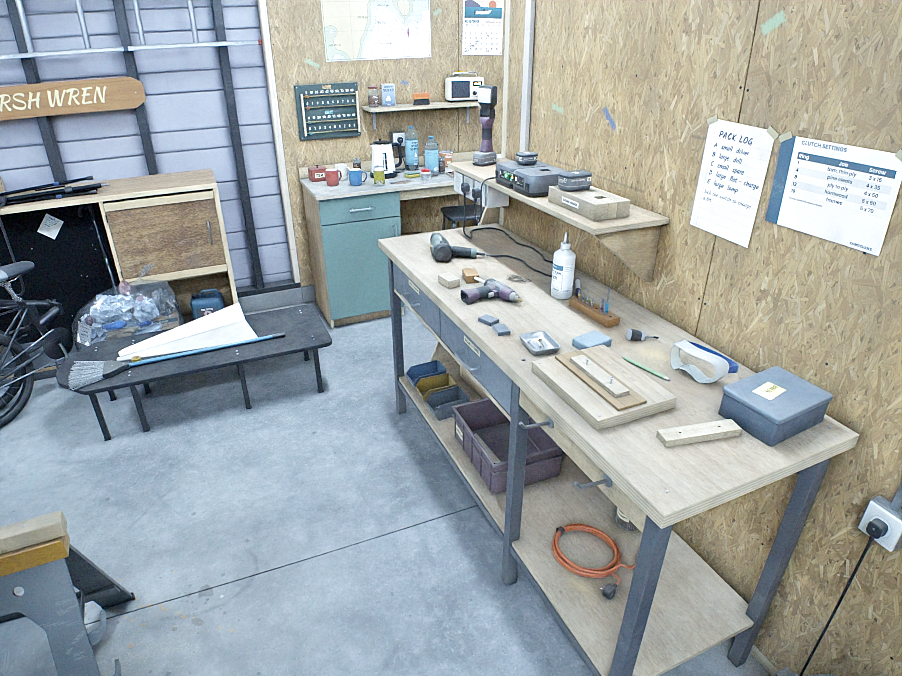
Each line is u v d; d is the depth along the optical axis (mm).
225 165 3623
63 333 3025
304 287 4088
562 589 1726
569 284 1927
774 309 1445
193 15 3069
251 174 3710
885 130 1110
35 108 2994
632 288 1947
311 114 3589
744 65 1379
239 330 3044
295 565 2082
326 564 2086
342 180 3659
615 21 1758
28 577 1302
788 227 1360
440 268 2218
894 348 1180
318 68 3502
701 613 1637
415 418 2884
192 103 3397
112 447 2687
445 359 2969
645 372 1530
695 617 1626
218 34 3211
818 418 1301
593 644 1562
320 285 3835
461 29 3736
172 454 2643
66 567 1336
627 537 1902
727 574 1772
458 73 3789
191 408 2973
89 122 3223
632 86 1752
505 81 2434
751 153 1414
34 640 1551
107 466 2565
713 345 1661
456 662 1746
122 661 1736
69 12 2971
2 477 2490
